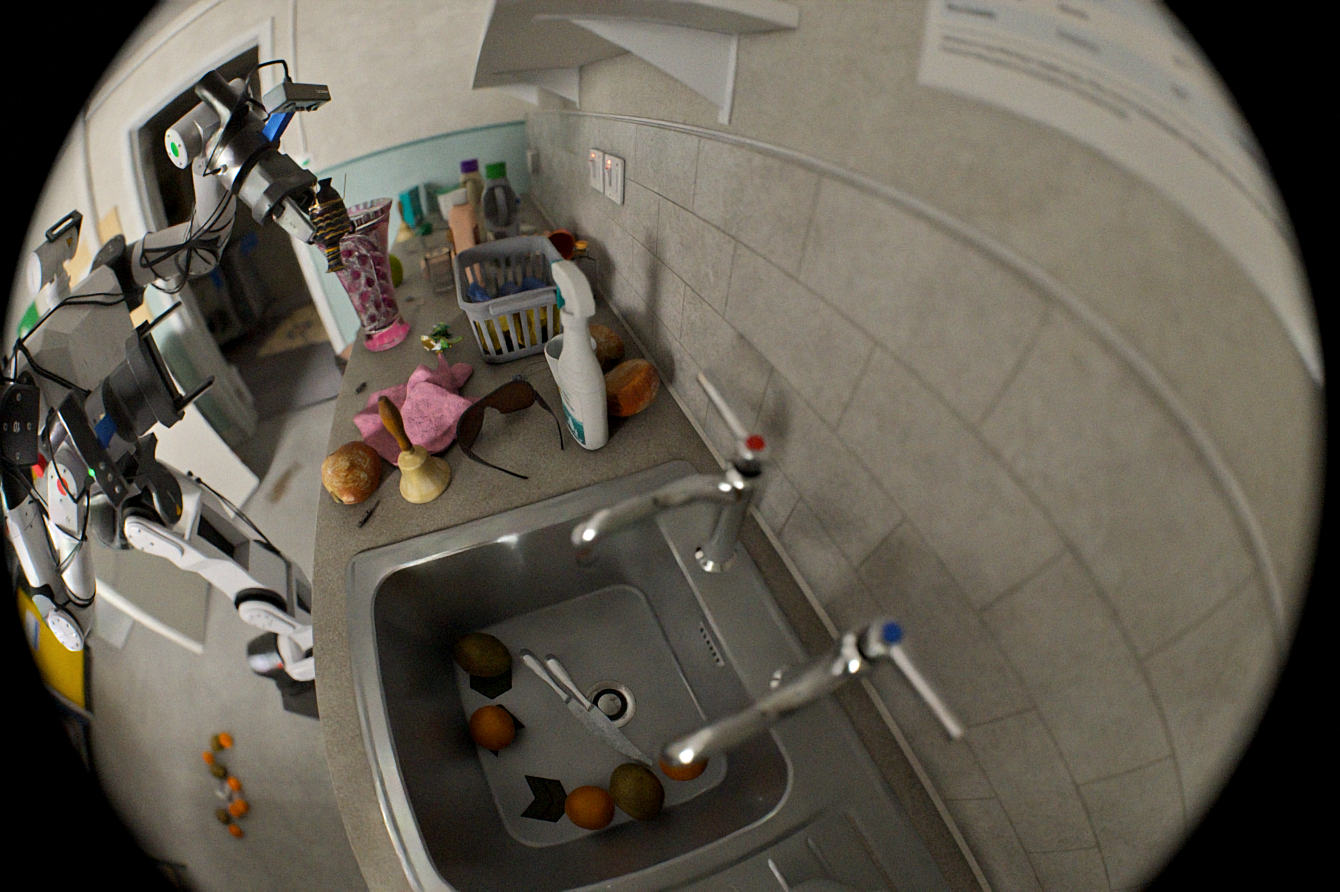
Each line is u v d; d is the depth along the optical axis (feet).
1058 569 0.523
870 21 0.506
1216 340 0.165
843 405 1.068
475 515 1.605
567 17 0.691
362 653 1.115
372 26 2.352
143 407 0.569
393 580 1.393
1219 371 0.170
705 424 1.954
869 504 1.058
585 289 1.362
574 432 1.867
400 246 3.866
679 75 0.958
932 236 0.650
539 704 1.714
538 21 0.698
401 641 1.368
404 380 2.184
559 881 0.749
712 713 1.622
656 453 1.904
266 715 2.453
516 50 1.179
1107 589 0.405
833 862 0.730
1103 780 0.264
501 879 0.770
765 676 1.221
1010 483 0.627
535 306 2.122
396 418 1.384
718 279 1.477
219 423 4.735
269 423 5.657
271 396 6.183
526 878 0.798
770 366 1.342
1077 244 0.386
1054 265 0.446
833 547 1.259
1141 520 0.341
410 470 1.539
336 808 2.023
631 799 1.266
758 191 1.097
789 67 0.790
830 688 0.726
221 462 3.760
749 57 0.891
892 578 1.017
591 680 1.832
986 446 0.671
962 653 0.782
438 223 4.399
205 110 0.416
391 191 4.283
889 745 1.011
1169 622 0.247
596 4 0.604
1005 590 0.656
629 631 2.036
